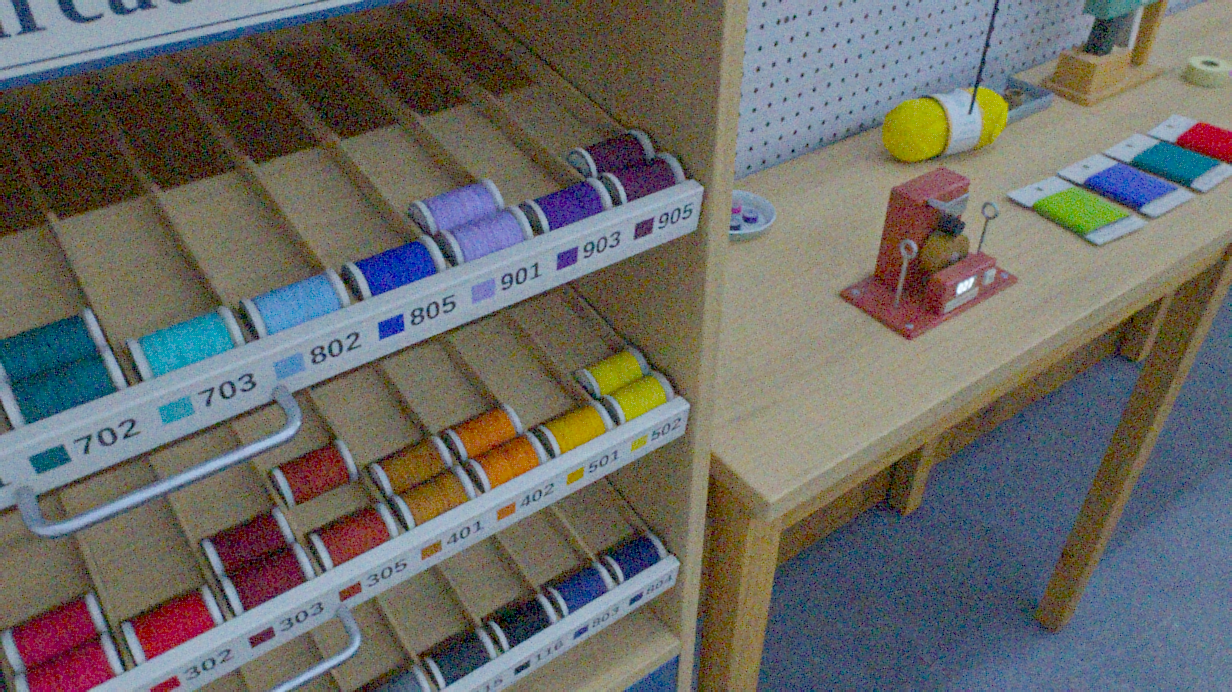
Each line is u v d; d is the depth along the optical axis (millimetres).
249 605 571
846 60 1222
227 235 567
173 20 368
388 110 673
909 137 1190
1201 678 1662
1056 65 1387
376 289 511
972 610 1775
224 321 477
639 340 746
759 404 873
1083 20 1504
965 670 1677
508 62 735
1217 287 1268
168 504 642
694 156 603
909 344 941
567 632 771
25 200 576
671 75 592
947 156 1248
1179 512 1959
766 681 1663
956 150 1220
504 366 755
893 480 1968
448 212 555
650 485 823
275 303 487
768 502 783
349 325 494
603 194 576
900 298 987
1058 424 2165
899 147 1203
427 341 768
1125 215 1104
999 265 1048
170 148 624
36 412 435
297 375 493
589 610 784
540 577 828
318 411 692
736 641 937
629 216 574
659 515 830
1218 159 1237
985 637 1729
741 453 824
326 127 622
